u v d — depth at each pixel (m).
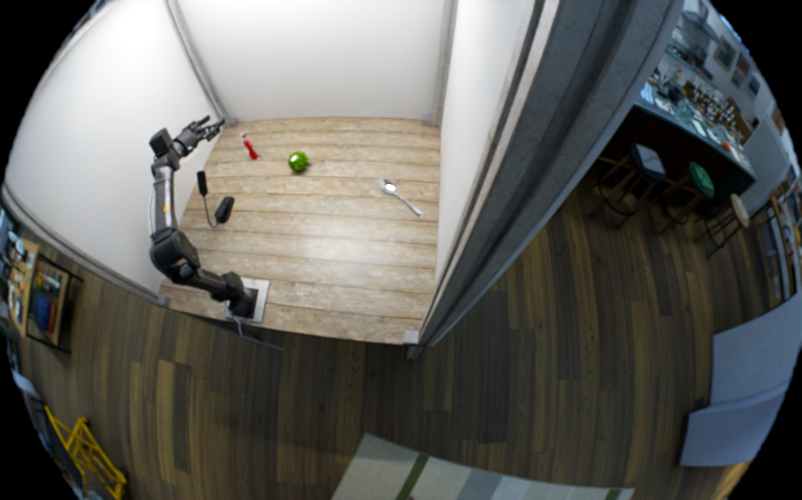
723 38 1.192
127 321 1.706
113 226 0.670
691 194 2.229
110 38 0.368
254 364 1.660
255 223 1.032
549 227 2.018
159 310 1.755
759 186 1.704
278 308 0.921
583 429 1.504
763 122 1.219
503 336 1.744
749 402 0.798
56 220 0.412
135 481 1.192
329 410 1.577
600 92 0.092
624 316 1.775
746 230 2.118
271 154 1.152
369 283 0.956
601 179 1.987
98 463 1.057
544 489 1.359
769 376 0.732
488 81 0.345
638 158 1.484
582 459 1.423
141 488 1.177
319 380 1.641
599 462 1.401
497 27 0.281
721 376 1.407
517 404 1.590
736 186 1.604
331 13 0.751
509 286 1.859
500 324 1.771
